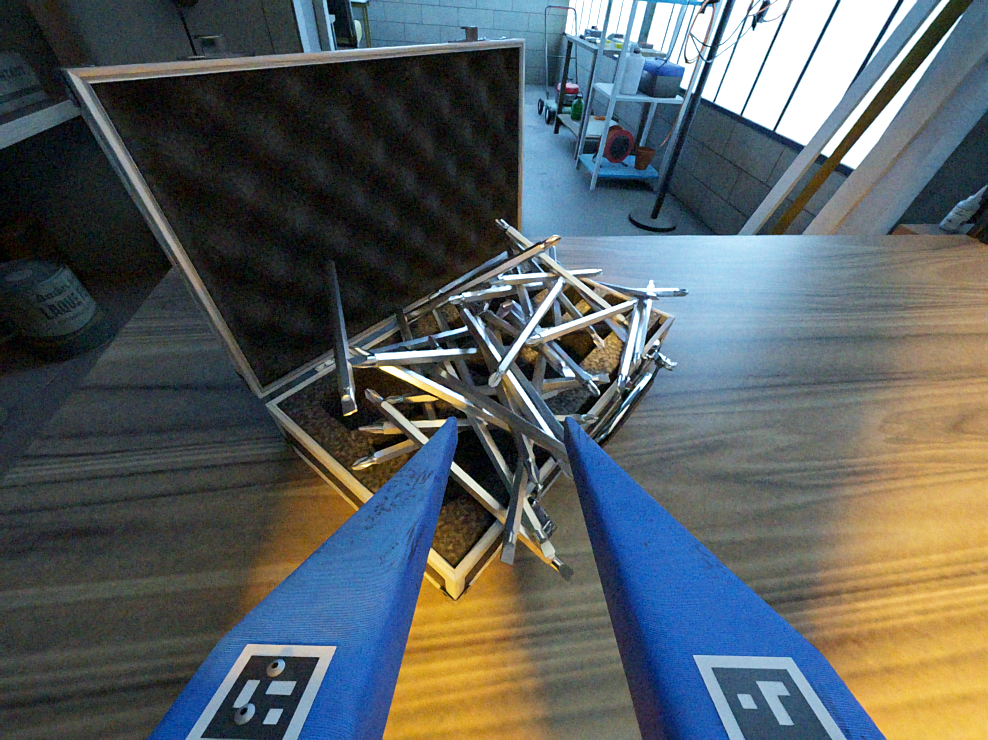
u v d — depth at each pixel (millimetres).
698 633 79
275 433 325
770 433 358
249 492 288
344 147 266
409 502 124
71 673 211
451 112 325
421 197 332
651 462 328
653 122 3477
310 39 1114
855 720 65
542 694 218
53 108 877
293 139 245
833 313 503
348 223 290
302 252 277
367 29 5389
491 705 213
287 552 261
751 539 287
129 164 186
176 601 237
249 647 78
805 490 319
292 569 254
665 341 442
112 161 193
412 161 311
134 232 1309
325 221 279
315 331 305
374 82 268
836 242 653
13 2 917
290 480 297
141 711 203
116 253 1350
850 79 1877
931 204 1591
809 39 2071
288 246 264
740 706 66
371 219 303
